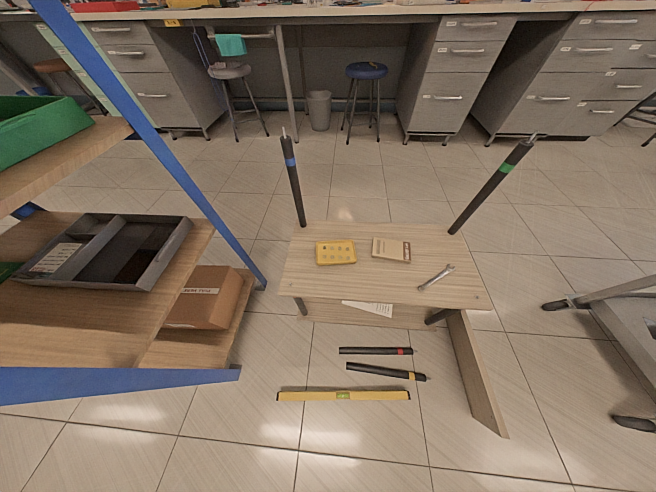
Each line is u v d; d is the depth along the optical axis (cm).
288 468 55.0
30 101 28.0
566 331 75.2
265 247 102.3
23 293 40.3
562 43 107.2
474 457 55.6
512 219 111.3
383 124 191.2
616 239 101.5
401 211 116.9
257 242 104.4
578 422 59.6
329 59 177.1
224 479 53.9
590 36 104.3
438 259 54.4
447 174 138.9
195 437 59.2
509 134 150.8
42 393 22.0
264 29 159.3
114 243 47.5
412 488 52.4
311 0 103.2
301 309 67.0
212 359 59.7
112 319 36.8
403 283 50.2
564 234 104.1
